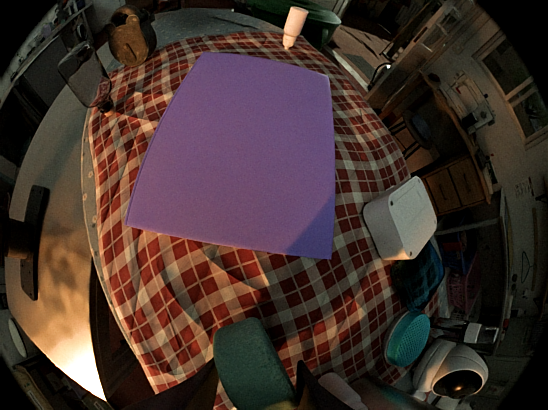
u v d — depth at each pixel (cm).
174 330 11.7
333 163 15.9
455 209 82.9
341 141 18.1
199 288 12.8
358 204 16.8
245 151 14.5
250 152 14.6
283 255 14.5
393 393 8.6
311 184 15.0
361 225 16.4
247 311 13.1
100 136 13.2
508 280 37.3
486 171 55.4
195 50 17.8
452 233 88.6
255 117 15.4
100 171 12.7
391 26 284.8
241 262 13.8
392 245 13.6
